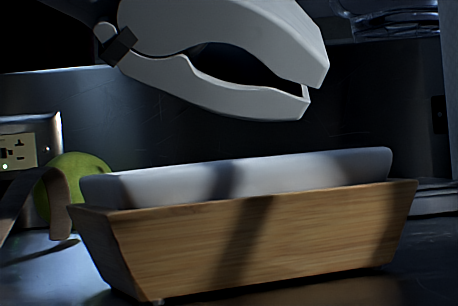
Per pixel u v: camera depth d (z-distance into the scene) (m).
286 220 0.352
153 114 0.878
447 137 0.883
